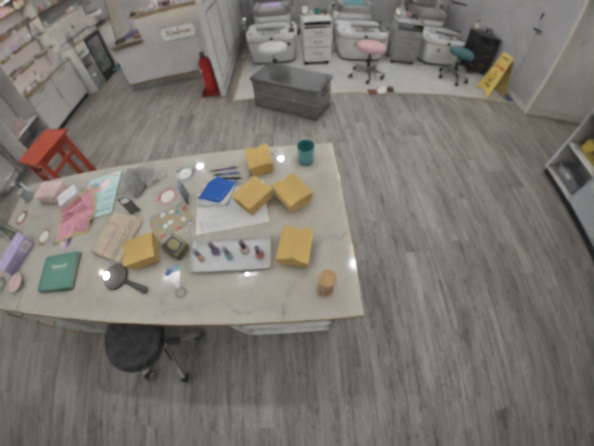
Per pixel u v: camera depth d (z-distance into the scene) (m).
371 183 2.041
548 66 2.091
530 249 1.674
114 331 1.037
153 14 2.275
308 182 1.053
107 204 1.027
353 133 2.376
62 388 1.209
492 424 1.090
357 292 0.808
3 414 1.003
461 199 1.941
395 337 1.423
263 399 1.265
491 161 2.180
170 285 0.832
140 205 1.022
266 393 1.283
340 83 2.898
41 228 0.979
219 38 2.499
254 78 2.362
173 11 2.298
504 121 2.555
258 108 2.646
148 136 2.503
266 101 2.567
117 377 1.293
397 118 2.508
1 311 1.455
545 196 1.950
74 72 2.854
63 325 1.157
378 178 2.068
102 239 0.917
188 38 2.628
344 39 2.967
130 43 2.472
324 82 2.277
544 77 2.203
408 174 2.088
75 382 1.244
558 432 0.964
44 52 2.284
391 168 2.126
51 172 1.662
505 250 1.683
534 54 2.241
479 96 2.835
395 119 2.498
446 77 3.070
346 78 2.968
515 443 0.999
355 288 0.815
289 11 3.208
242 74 3.114
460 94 2.830
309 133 2.386
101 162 2.339
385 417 1.189
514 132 2.448
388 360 1.355
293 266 0.862
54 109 2.590
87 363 1.321
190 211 0.991
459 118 2.539
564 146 1.764
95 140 2.570
